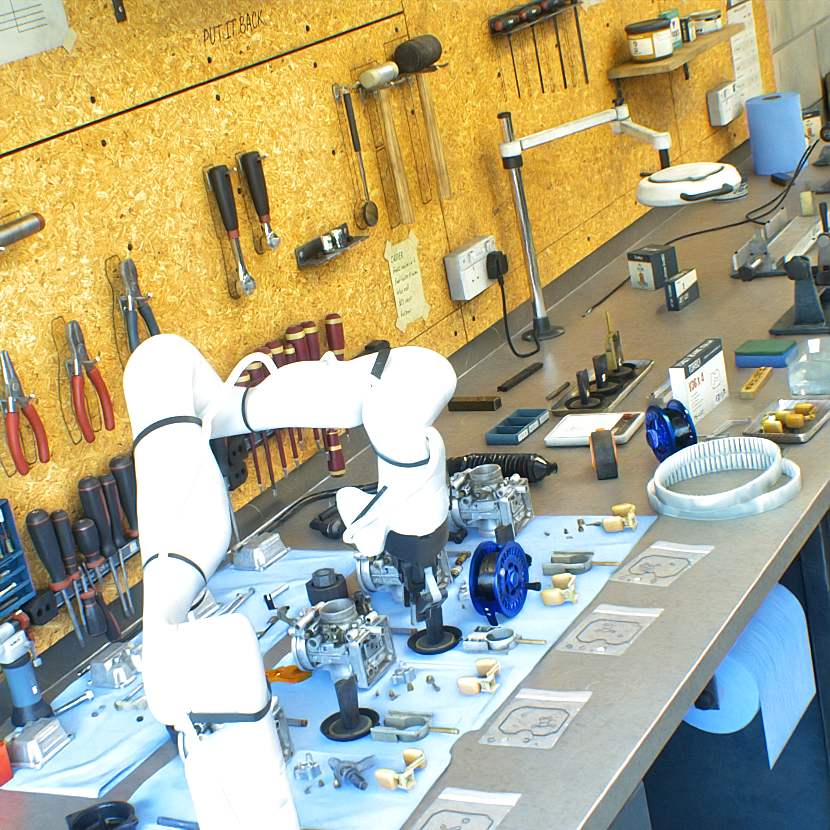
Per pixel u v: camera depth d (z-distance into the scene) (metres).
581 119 3.546
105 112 2.475
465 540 2.600
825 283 3.255
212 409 1.837
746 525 2.453
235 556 2.661
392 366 1.751
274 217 2.833
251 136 2.781
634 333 3.452
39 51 2.357
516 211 3.483
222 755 1.621
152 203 2.564
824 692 2.811
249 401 1.876
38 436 2.311
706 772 3.024
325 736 2.086
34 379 2.343
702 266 3.840
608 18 3.995
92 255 2.447
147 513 1.742
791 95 4.558
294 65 2.888
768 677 2.440
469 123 3.411
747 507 2.478
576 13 3.763
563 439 2.894
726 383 2.979
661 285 3.732
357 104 3.056
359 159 3.018
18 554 2.284
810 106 5.421
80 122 2.429
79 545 2.383
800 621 2.567
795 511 2.466
